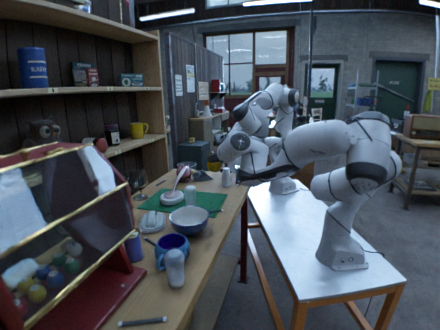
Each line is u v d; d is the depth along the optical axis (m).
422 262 1.679
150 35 1.320
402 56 5.725
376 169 0.550
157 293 0.602
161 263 0.687
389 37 5.700
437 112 5.799
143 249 0.784
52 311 0.507
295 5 6.206
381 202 2.730
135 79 1.328
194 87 4.020
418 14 5.270
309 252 1.046
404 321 1.210
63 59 1.015
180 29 7.323
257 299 1.490
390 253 1.833
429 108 5.734
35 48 0.749
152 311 0.546
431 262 1.661
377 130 0.582
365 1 5.643
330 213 0.929
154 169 1.668
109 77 1.313
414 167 2.377
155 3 7.331
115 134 1.212
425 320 1.174
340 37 6.084
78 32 1.073
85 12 0.877
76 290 0.578
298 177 2.538
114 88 1.089
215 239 0.833
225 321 1.339
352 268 0.915
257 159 0.855
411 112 6.234
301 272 0.927
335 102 6.817
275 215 1.377
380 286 0.820
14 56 0.799
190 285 0.629
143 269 0.665
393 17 5.523
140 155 1.653
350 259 0.928
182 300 0.580
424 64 5.584
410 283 1.493
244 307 1.433
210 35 7.393
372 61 6.004
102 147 1.078
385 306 0.892
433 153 4.019
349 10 5.762
